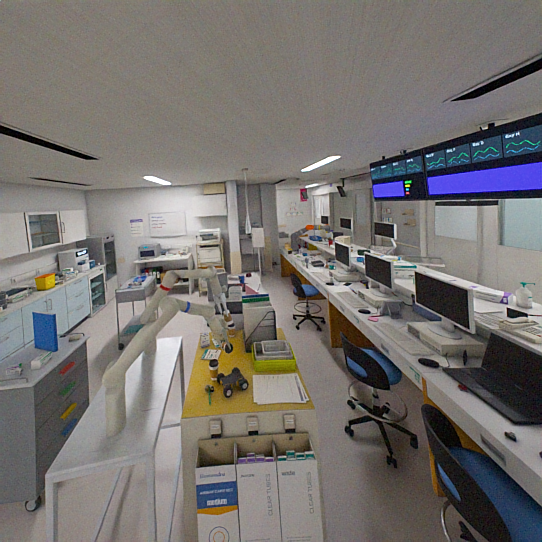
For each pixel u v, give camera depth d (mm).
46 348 2191
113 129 1634
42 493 2045
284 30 803
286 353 1732
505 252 3756
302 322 4119
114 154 2347
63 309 4167
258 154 2714
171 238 6043
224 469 1304
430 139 2707
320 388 2751
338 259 3906
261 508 1323
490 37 984
